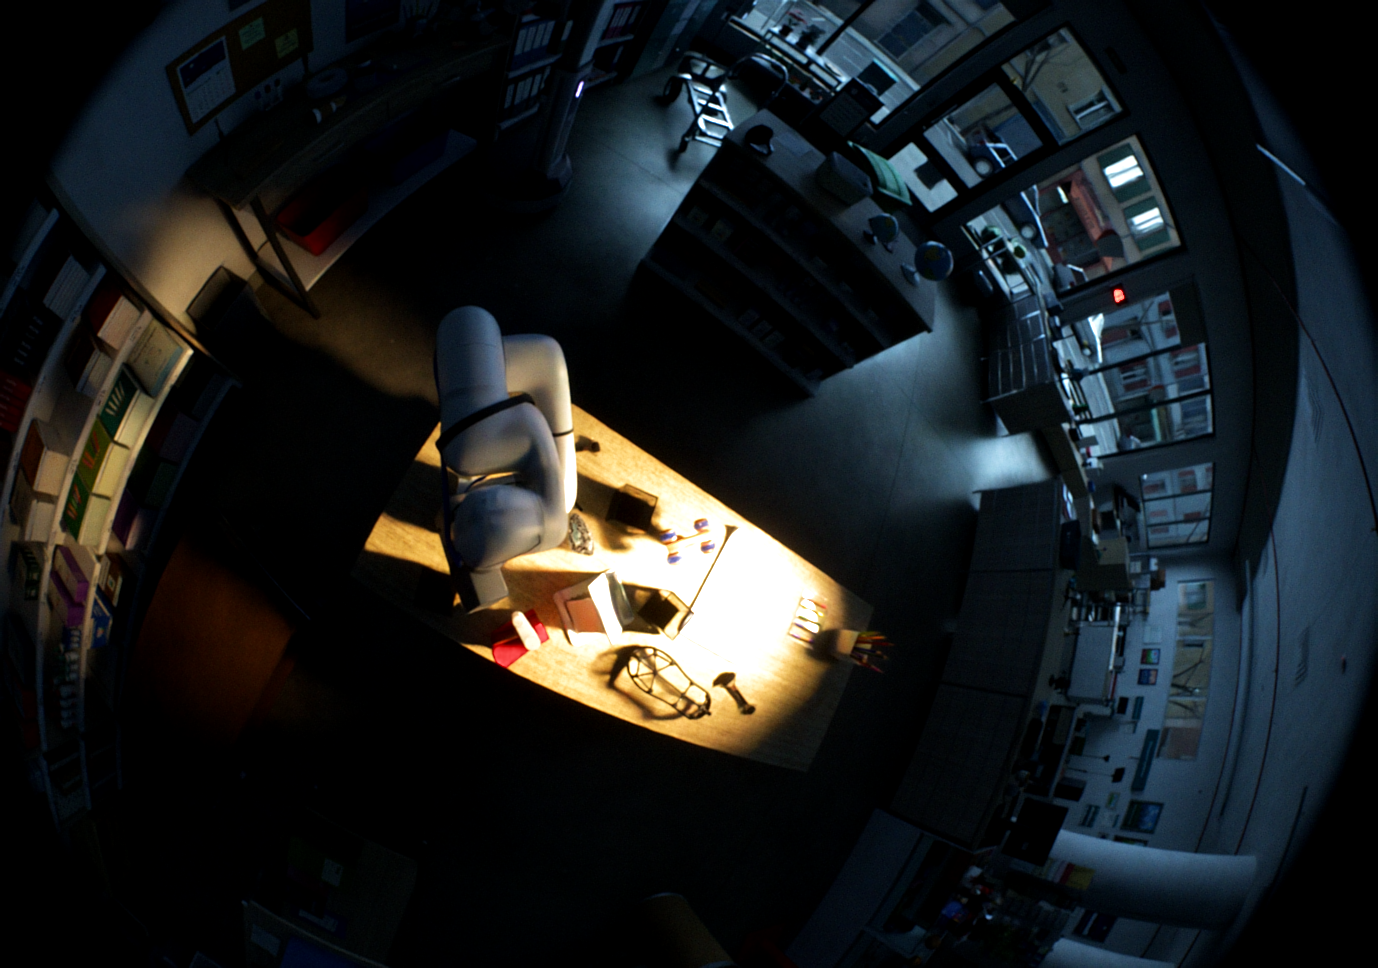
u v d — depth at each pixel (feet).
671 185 7.526
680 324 7.088
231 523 3.208
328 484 4.356
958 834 5.732
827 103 9.470
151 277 1.528
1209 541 12.563
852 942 5.379
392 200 4.340
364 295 4.735
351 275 4.628
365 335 4.735
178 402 2.706
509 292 5.804
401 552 2.275
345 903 2.677
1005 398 11.462
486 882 4.243
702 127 7.082
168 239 1.507
